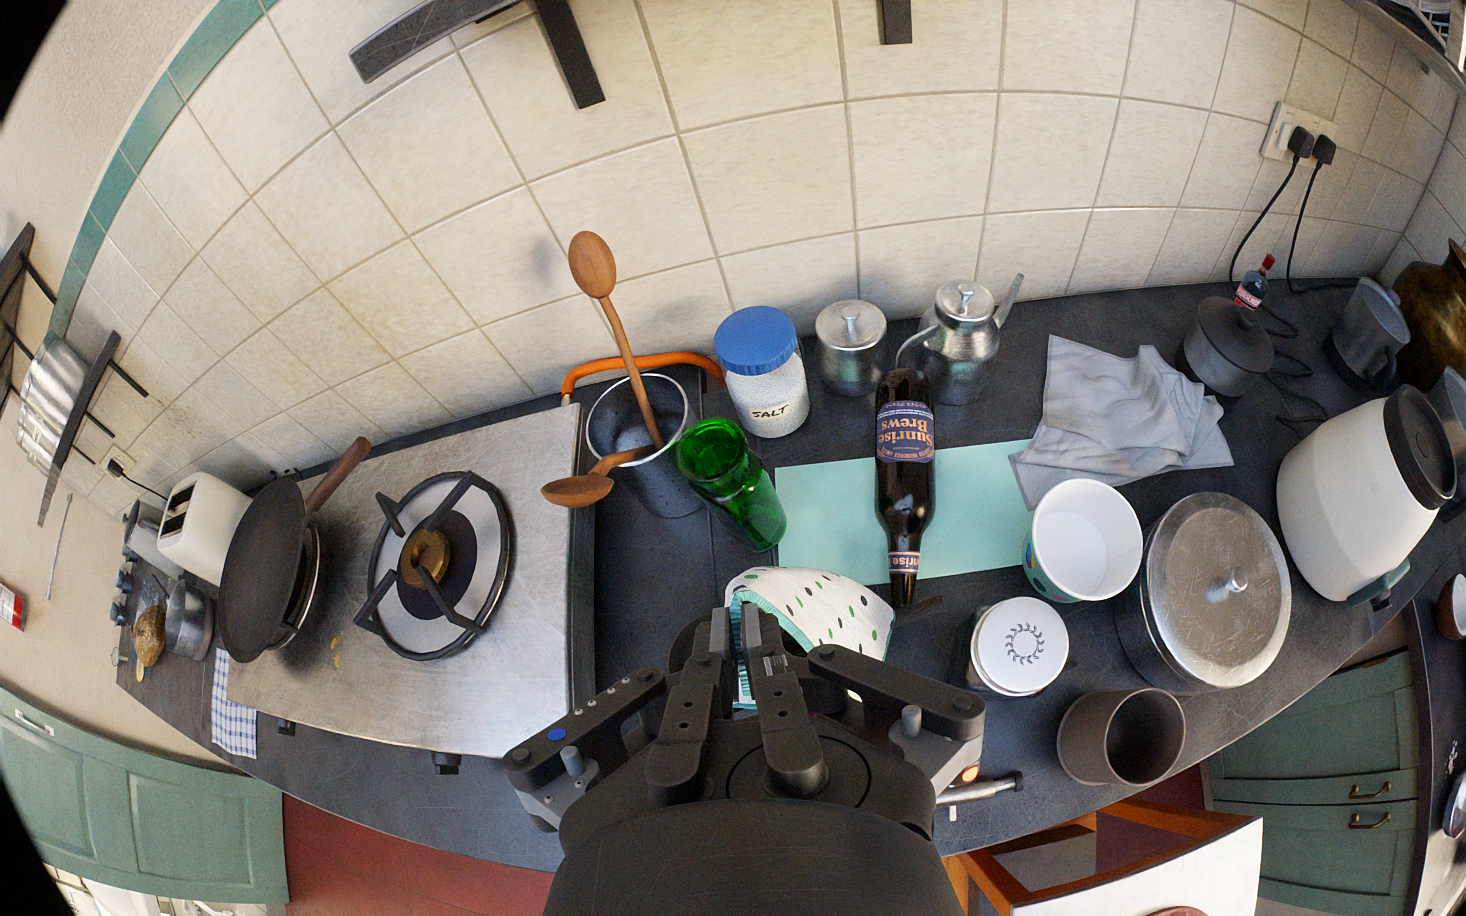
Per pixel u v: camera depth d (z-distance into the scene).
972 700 0.111
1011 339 0.587
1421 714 0.188
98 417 0.403
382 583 0.415
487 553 0.461
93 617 0.530
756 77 0.349
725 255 0.516
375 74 0.161
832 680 0.138
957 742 0.106
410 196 0.375
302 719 0.390
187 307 0.358
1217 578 0.332
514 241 0.452
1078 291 0.600
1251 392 0.482
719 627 0.176
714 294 0.560
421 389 0.612
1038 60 0.329
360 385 0.577
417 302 0.487
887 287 0.578
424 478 0.530
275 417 0.586
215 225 0.297
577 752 0.110
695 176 0.428
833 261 0.537
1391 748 0.239
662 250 0.497
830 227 0.496
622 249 0.488
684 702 0.122
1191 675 0.302
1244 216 0.460
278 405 0.565
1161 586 0.344
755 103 0.370
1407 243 0.381
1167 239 0.512
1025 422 0.528
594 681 0.436
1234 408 0.478
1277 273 0.551
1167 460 0.444
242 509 0.595
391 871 0.969
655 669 0.149
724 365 0.482
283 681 0.418
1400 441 0.210
